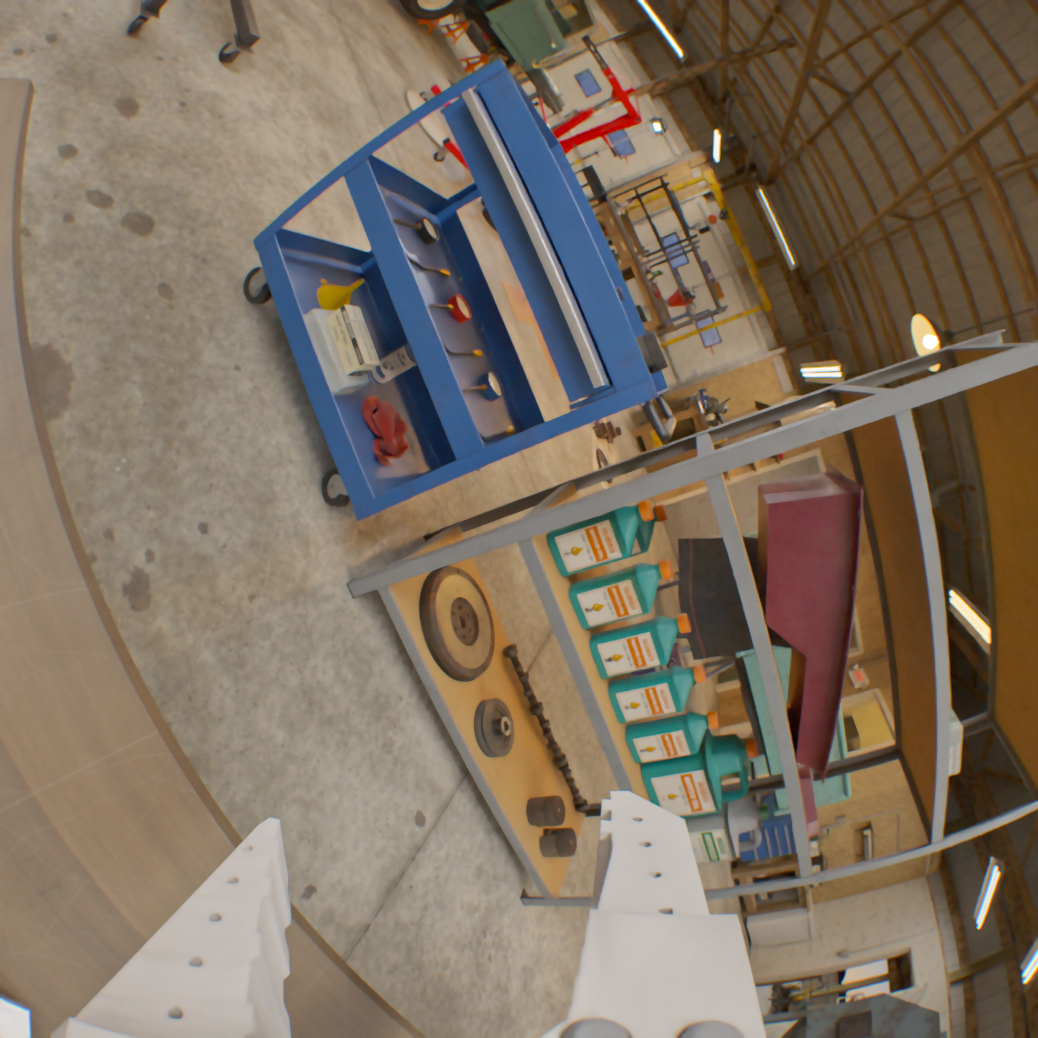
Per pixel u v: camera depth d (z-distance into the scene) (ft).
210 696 2.684
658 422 3.003
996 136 8.638
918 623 3.152
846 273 22.296
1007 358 2.057
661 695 3.701
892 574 3.631
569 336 2.904
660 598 15.425
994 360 2.098
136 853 0.260
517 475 8.055
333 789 3.265
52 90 1.765
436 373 3.248
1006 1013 5.625
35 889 0.174
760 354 27.129
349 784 3.409
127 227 2.711
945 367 18.020
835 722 3.217
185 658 2.613
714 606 4.672
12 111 0.199
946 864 14.091
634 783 3.846
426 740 4.336
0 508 0.241
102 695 0.285
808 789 3.705
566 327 2.893
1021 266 7.274
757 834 3.965
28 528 0.261
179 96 3.189
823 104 16.469
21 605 0.244
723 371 28.296
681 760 3.920
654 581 3.501
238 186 3.898
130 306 2.719
